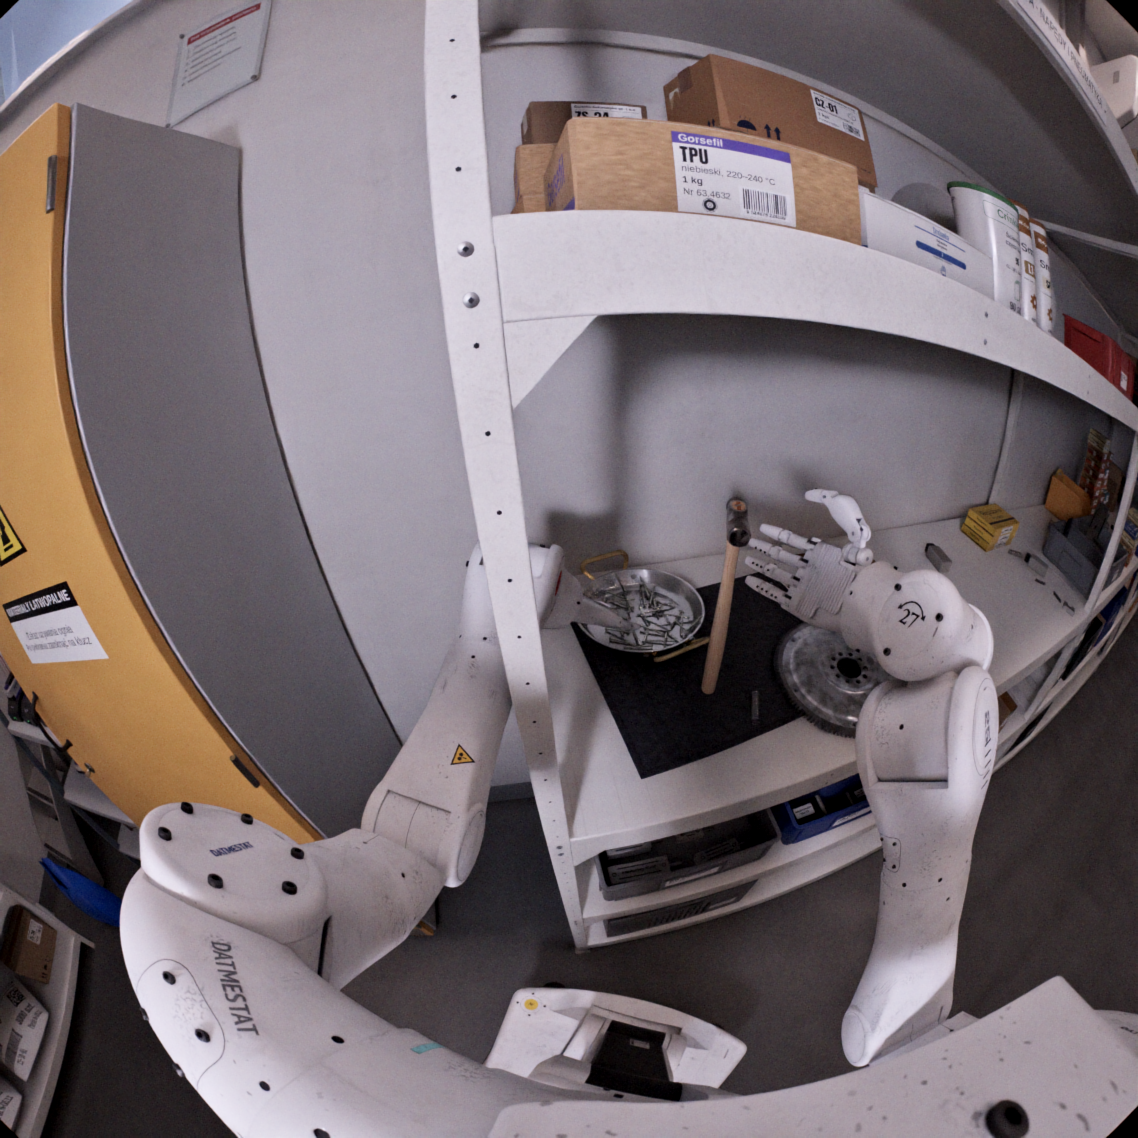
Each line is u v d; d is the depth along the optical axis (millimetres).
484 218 192
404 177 565
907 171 561
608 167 209
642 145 200
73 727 449
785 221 229
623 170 210
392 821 350
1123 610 1100
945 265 280
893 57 191
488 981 1001
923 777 227
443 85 139
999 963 516
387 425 816
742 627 856
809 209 222
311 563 892
